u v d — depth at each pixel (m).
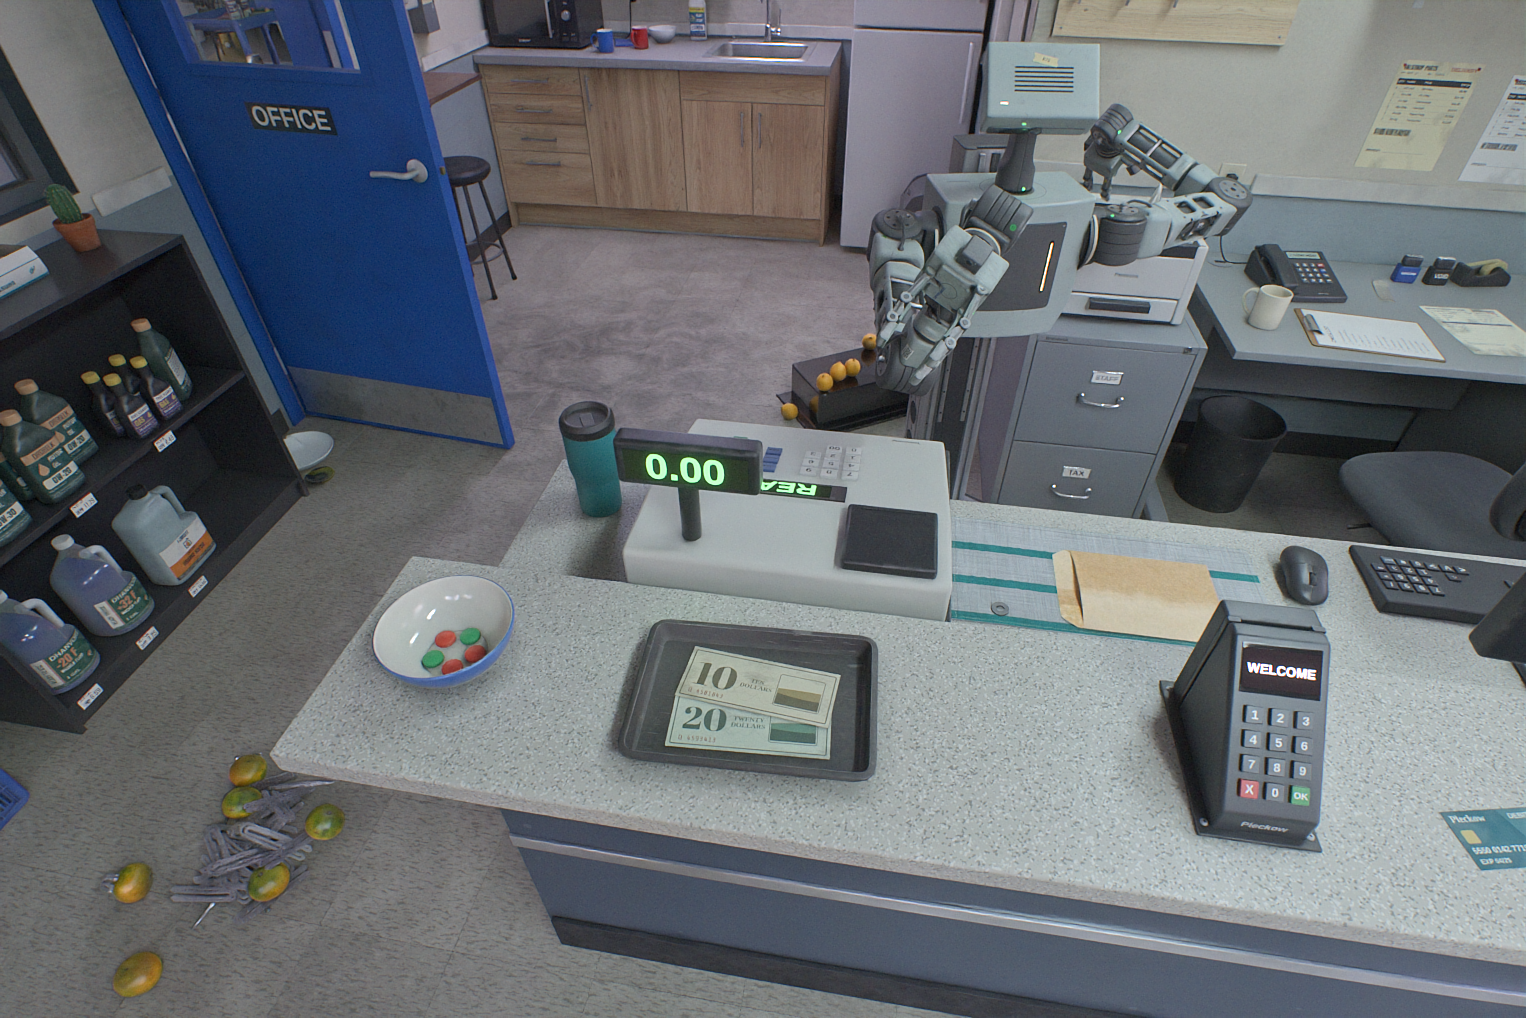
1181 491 2.703
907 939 1.345
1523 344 2.036
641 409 3.122
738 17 4.188
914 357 1.250
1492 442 2.354
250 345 2.782
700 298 3.870
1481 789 0.710
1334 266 2.408
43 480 1.850
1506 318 2.148
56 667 1.930
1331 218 2.369
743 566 0.908
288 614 2.298
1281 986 1.240
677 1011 1.521
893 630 0.856
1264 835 0.674
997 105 1.300
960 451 2.030
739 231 4.446
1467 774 0.722
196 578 2.285
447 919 1.649
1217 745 0.681
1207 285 2.295
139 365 2.071
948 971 1.409
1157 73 2.201
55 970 1.564
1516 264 2.364
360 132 2.226
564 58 3.892
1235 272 2.367
